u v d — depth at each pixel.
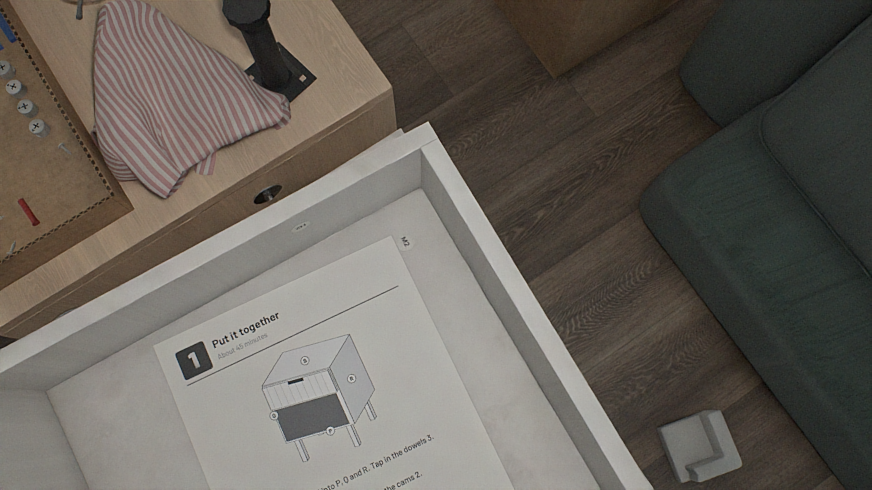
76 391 0.584
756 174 1.037
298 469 0.572
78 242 0.688
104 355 0.581
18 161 0.703
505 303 0.538
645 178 1.234
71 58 0.731
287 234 0.551
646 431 1.142
